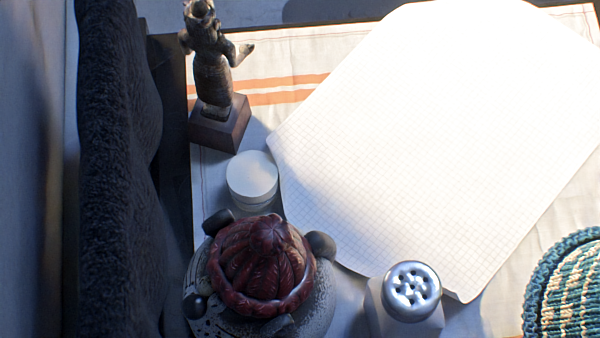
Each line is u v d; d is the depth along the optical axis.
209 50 0.657
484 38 0.817
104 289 0.391
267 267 0.587
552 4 0.833
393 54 0.811
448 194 0.757
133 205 0.431
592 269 0.577
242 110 0.756
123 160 0.423
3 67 0.454
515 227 0.744
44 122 0.531
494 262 0.733
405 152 0.772
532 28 0.821
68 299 0.535
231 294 0.602
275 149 0.766
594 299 0.558
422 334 0.658
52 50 0.568
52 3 0.579
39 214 0.501
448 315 0.716
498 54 0.811
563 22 0.825
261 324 0.622
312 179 0.763
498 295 0.722
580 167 0.766
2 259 0.425
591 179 0.762
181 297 0.725
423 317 0.624
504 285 0.725
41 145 0.519
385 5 1.898
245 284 0.597
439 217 0.748
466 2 0.848
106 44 0.441
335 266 0.733
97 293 0.389
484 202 0.753
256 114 0.789
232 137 0.748
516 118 0.785
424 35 0.818
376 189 0.759
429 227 0.745
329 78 0.802
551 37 0.818
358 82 0.800
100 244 0.399
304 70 0.806
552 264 0.620
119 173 0.418
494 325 0.712
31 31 0.518
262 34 0.822
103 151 0.417
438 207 0.752
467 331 0.711
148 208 0.458
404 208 0.752
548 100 0.792
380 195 0.757
